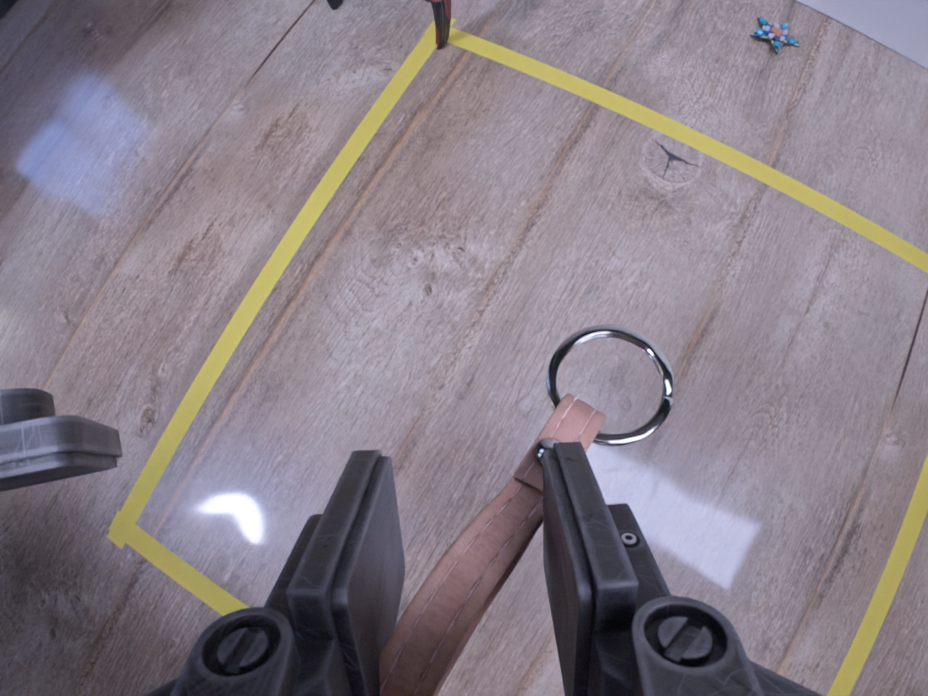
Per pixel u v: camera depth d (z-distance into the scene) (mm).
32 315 441
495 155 447
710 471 384
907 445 378
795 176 431
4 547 396
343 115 464
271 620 58
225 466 403
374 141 457
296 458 402
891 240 414
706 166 436
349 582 63
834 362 396
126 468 406
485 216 436
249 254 440
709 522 376
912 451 377
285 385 414
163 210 454
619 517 83
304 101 470
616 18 474
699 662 50
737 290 412
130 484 403
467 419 402
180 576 386
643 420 395
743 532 373
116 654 374
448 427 401
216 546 390
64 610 383
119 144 474
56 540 396
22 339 436
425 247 433
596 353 407
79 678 371
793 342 401
